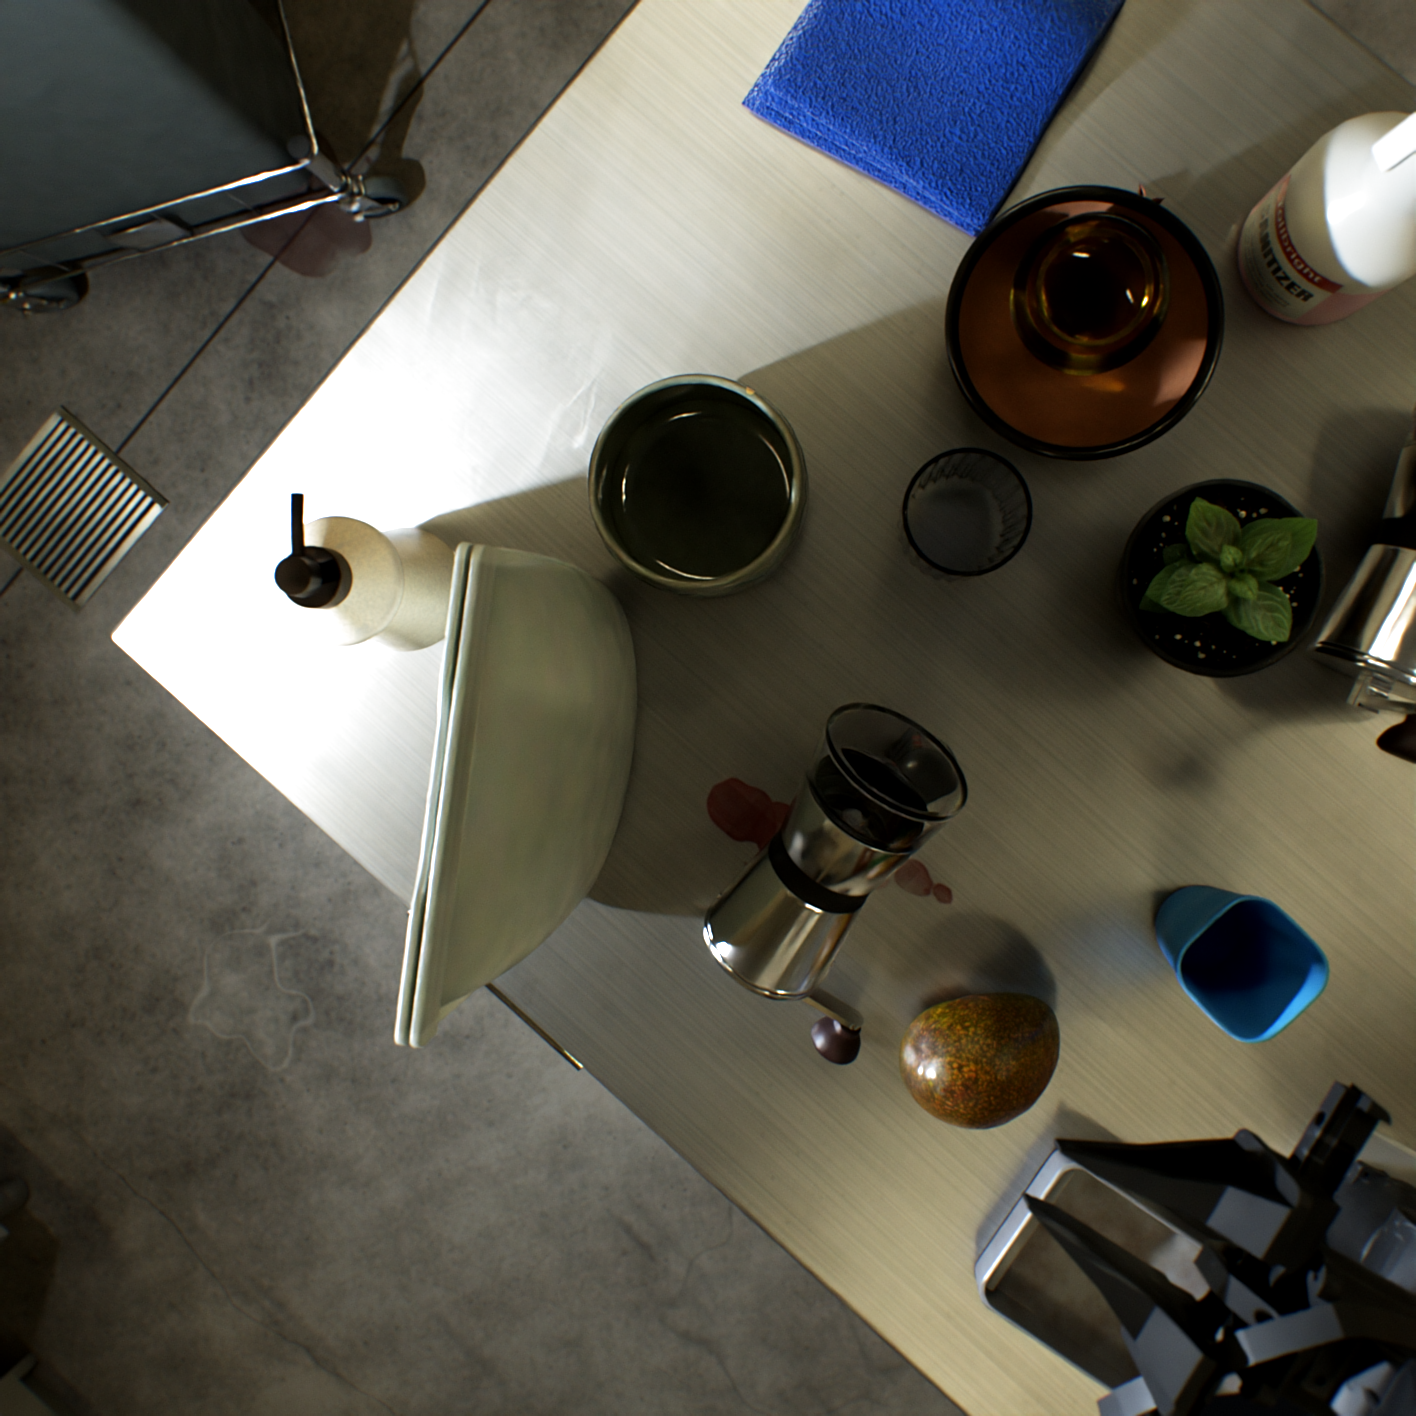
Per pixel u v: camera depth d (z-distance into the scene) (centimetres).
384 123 169.7
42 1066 176.1
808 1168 77.0
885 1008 76.4
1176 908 71.5
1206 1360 45.8
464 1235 171.5
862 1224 76.8
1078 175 74.6
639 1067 77.8
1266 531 61.8
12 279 164.8
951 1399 76.6
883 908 76.3
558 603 59.5
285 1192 173.5
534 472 77.6
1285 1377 45.8
